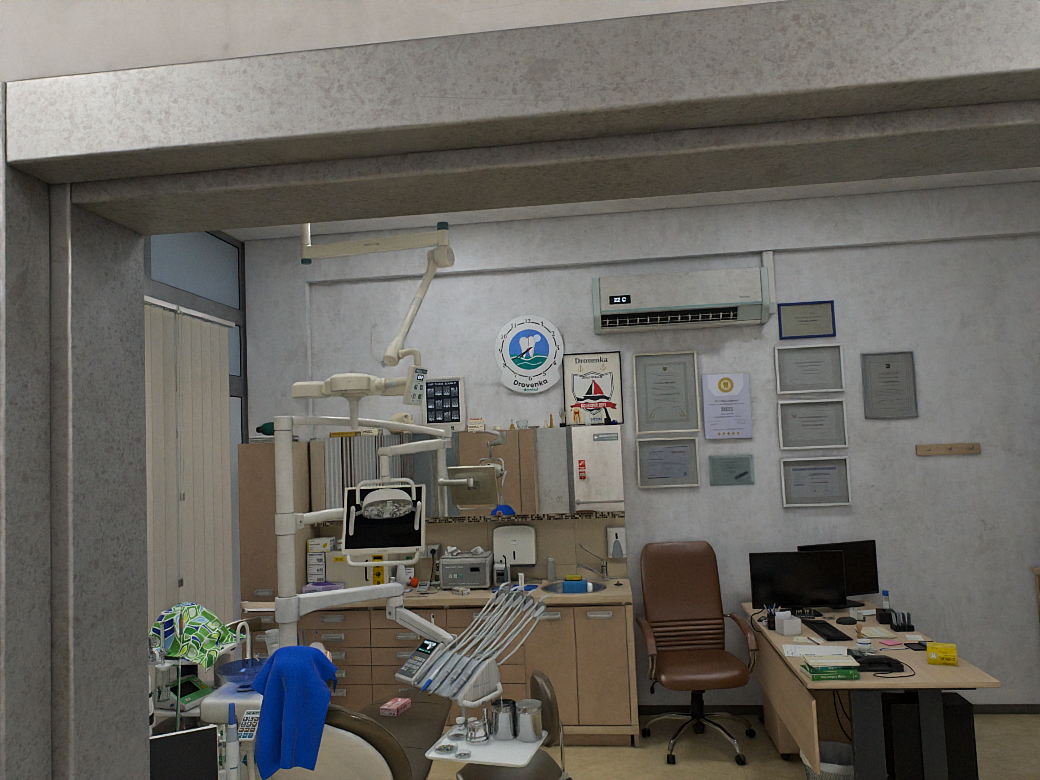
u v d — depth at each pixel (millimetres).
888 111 501
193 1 528
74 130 522
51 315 565
